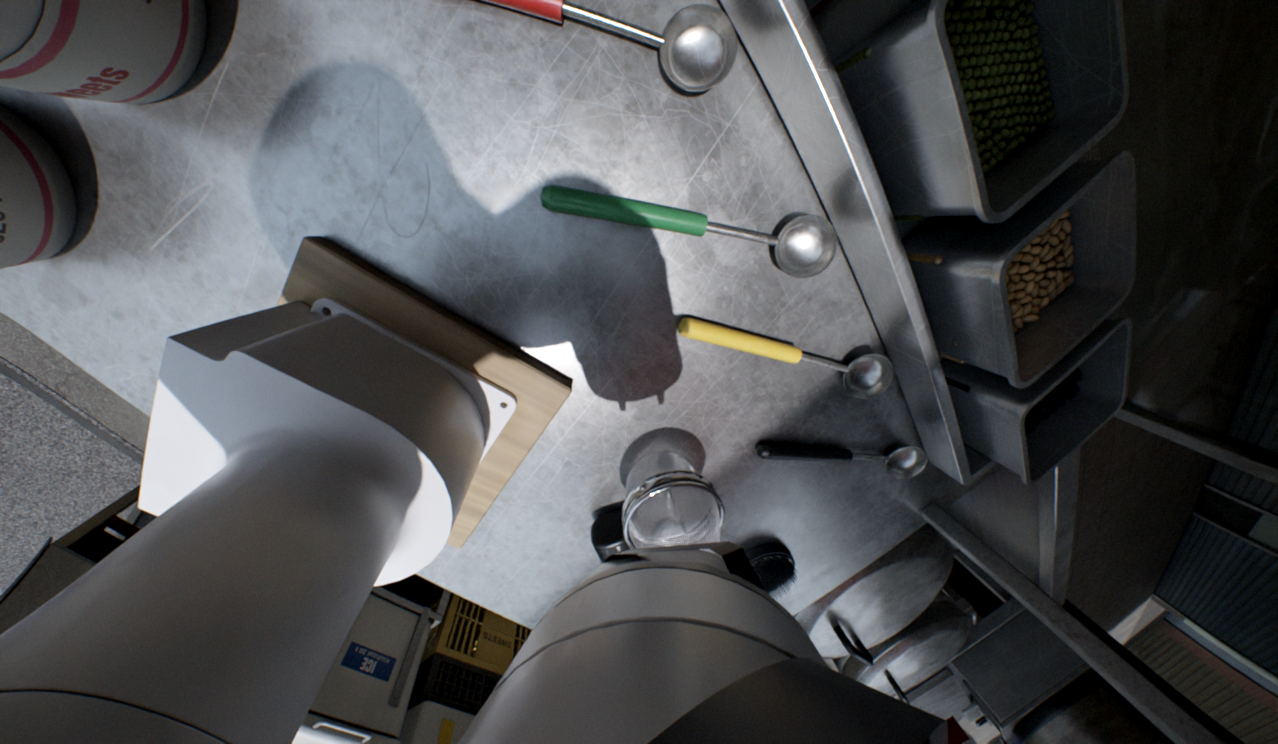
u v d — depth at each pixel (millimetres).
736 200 214
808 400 291
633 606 57
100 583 67
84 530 683
